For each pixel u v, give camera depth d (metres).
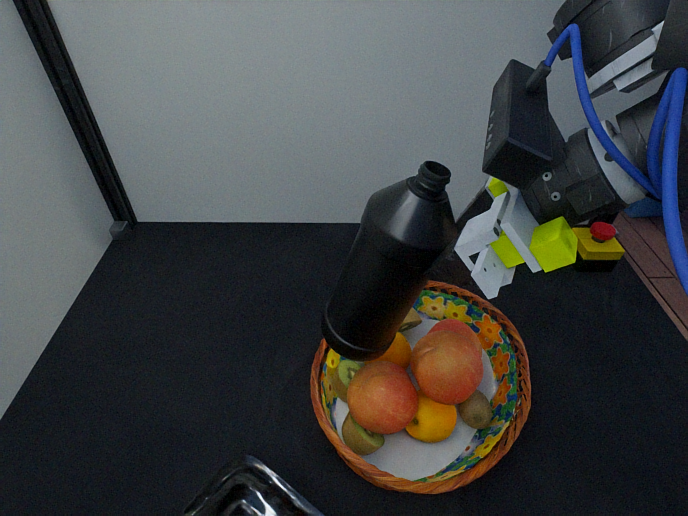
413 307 0.657
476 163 0.776
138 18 0.608
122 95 0.685
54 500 0.481
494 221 0.275
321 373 0.539
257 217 0.859
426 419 0.484
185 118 0.713
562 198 0.279
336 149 0.755
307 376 0.604
